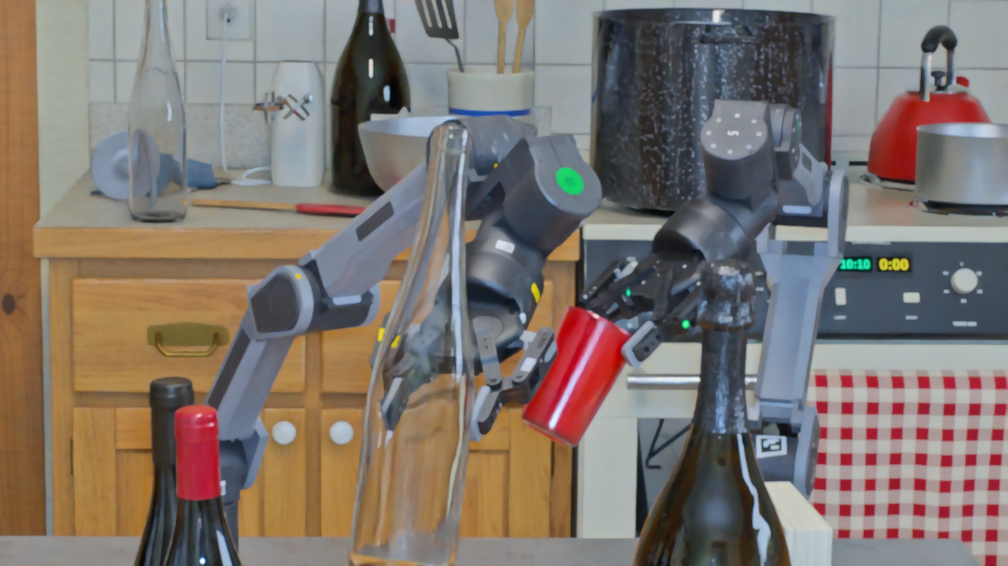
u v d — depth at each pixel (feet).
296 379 10.649
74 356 10.590
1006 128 11.397
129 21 12.319
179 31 12.339
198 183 11.637
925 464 10.415
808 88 10.690
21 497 12.699
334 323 7.008
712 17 11.562
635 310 6.979
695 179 10.608
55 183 12.469
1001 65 12.553
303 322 6.923
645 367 10.536
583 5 12.405
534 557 8.149
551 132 12.512
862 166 12.487
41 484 12.691
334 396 10.740
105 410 10.636
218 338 10.547
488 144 6.280
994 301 10.597
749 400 10.582
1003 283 10.616
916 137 11.728
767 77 10.555
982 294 10.601
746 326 5.499
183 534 5.168
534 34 12.420
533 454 10.754
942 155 10.989
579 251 10.865
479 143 6.264
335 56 12.395
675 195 10.644
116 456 10.701
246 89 12.405
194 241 10.453
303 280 6.920
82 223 10.556
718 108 6.956
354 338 10.628
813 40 10.671
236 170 12.362
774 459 7.674
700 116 10.557
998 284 10.614
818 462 10.388
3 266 12.483
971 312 10.581
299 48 12.380
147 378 10.619
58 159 12.448
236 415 7.448
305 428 10.695
